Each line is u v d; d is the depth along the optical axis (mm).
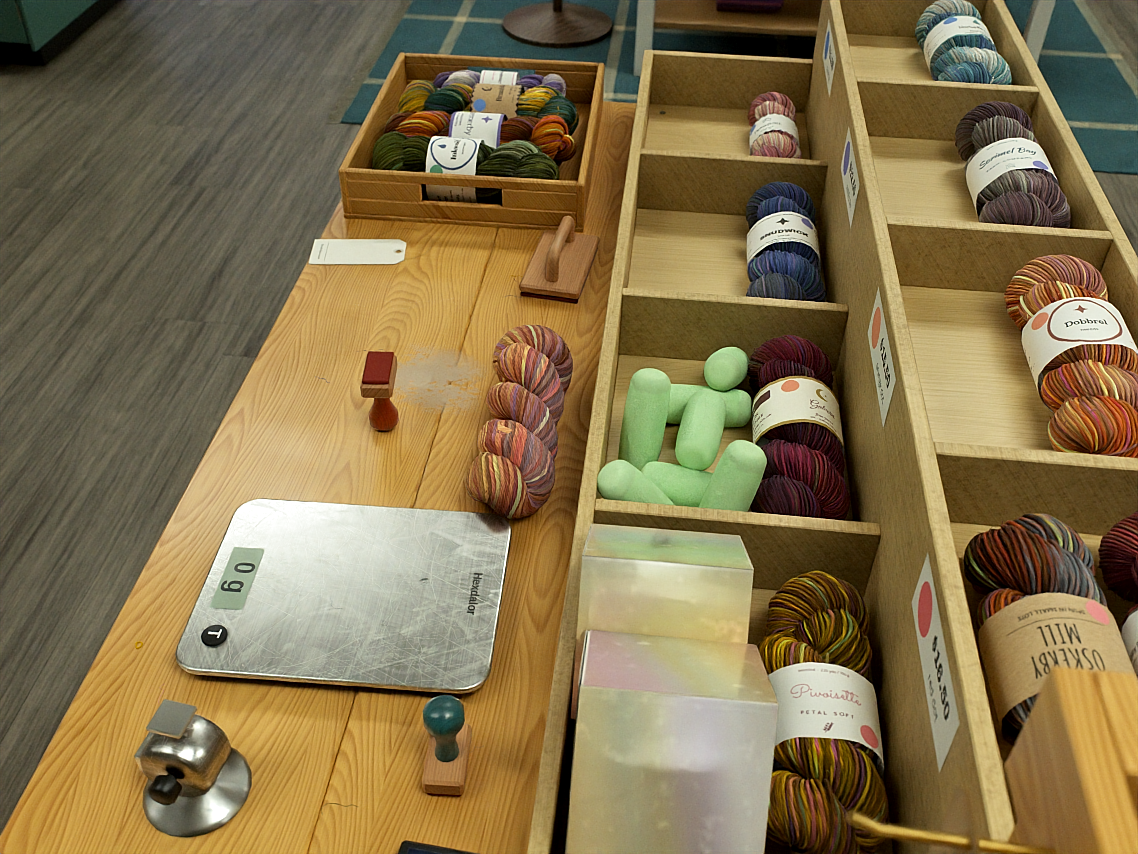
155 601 836
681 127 1443
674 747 578
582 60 3310
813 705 687
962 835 366
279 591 822
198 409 2068
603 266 1198
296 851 687
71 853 684
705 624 675
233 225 2571
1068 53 3407
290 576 833
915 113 1165
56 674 1611
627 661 622
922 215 1061
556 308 1137
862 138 1049
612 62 3302
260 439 977
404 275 1179
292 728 754
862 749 693
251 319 2289
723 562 683
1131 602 698
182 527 895
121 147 2856
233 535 864
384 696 775
